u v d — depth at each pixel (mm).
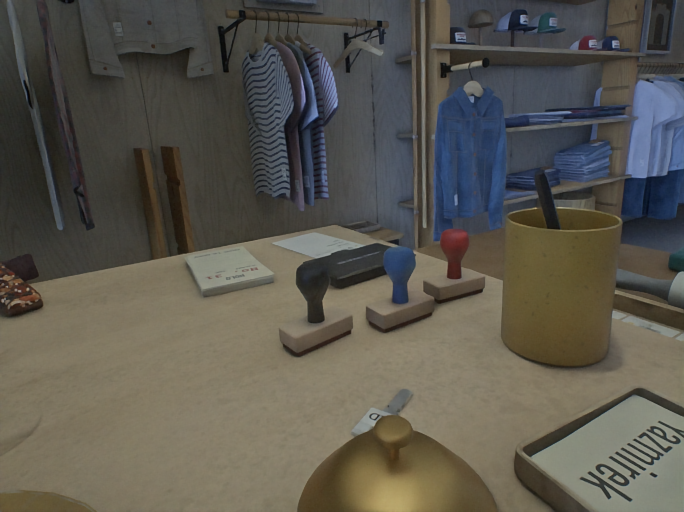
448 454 161
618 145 3167
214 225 2160
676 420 219
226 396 282
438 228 2101
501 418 246
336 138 2417
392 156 2640
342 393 278
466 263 743
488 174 2223
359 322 374
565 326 282
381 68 2479
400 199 2737
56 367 330
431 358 311
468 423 244
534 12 3026
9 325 411
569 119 2889
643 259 711
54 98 1274
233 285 461
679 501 174
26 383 311
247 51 1897
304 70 1672
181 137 2001
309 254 574
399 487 144
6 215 1724
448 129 1995
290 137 1828
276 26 2126
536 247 279
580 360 287
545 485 188
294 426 250
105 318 413
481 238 886
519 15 2543
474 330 348
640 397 237
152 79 1894
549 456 201
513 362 300
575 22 3272
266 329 371
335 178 2464
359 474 151
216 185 2126
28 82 1227
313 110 1674
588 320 280
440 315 377
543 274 280
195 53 1883
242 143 2152
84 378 313
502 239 870
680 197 3873
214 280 472
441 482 147
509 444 227
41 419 270
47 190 1777
